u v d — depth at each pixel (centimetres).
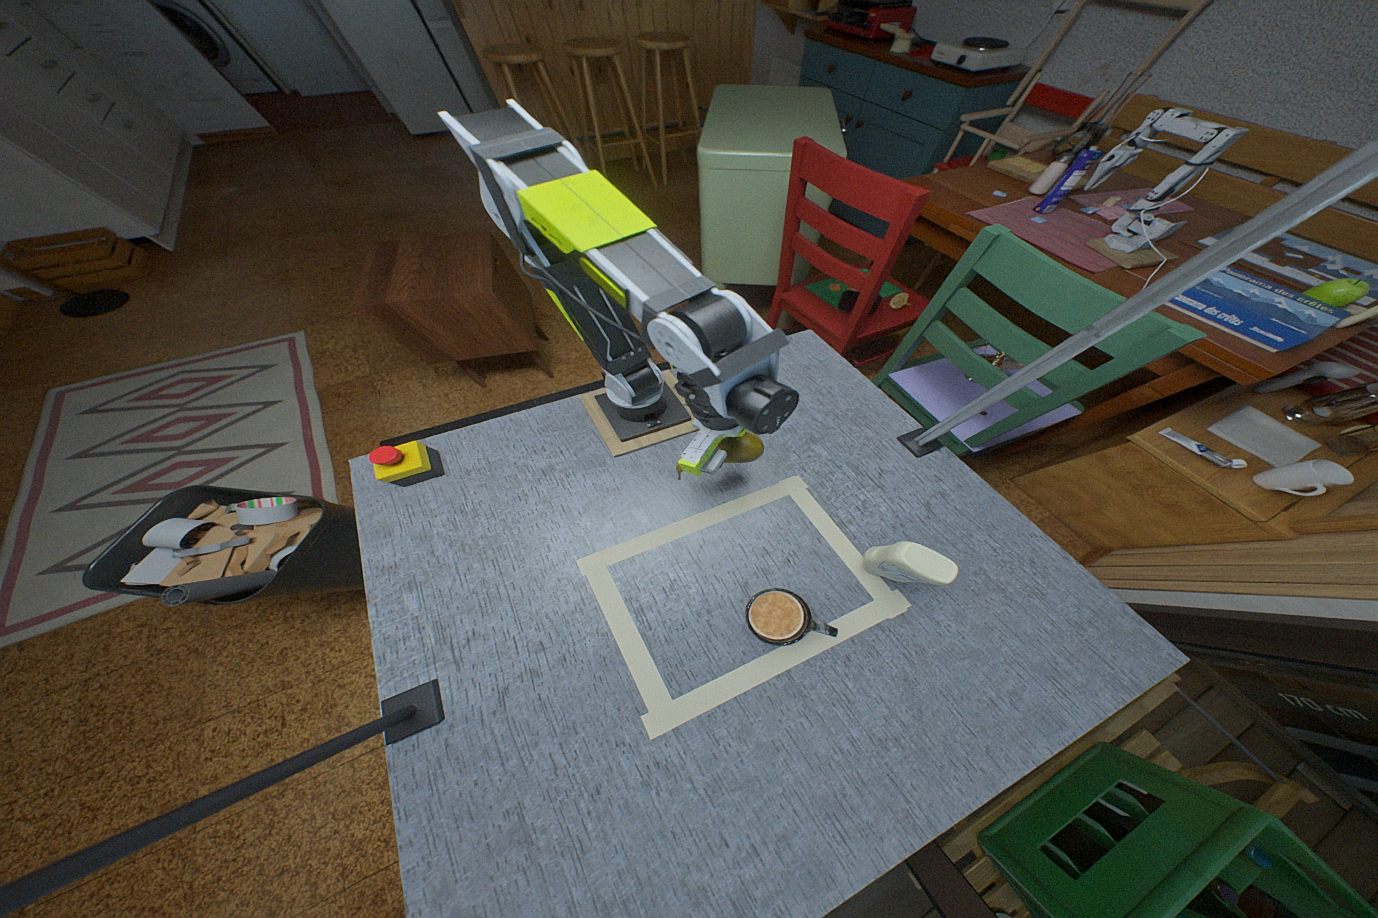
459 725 42.3
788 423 66.4
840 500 58.4
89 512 123.6
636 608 49.3
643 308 26.3
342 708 96.4
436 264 113.5
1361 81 100.8
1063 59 142.5
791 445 63.9
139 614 107.7
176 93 261.8
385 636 47.0
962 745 42.0
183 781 88.3
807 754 41.4
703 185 104.4
